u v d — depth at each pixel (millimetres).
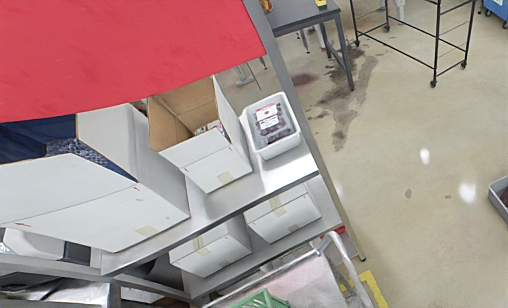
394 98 2500
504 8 2881
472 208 1983
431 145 2237
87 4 407
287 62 2859
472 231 1907
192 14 450
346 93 2555
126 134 738
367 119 2385
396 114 2403
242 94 2645
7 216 635
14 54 423
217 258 1150
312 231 1305
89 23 419
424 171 2126
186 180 966
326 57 2861
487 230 1908
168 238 859
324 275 902
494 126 2329
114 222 753
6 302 701
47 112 477
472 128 2318
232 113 976
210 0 447
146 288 954
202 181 877
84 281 902
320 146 2265
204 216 893
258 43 535
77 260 875
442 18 3217
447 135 2283
